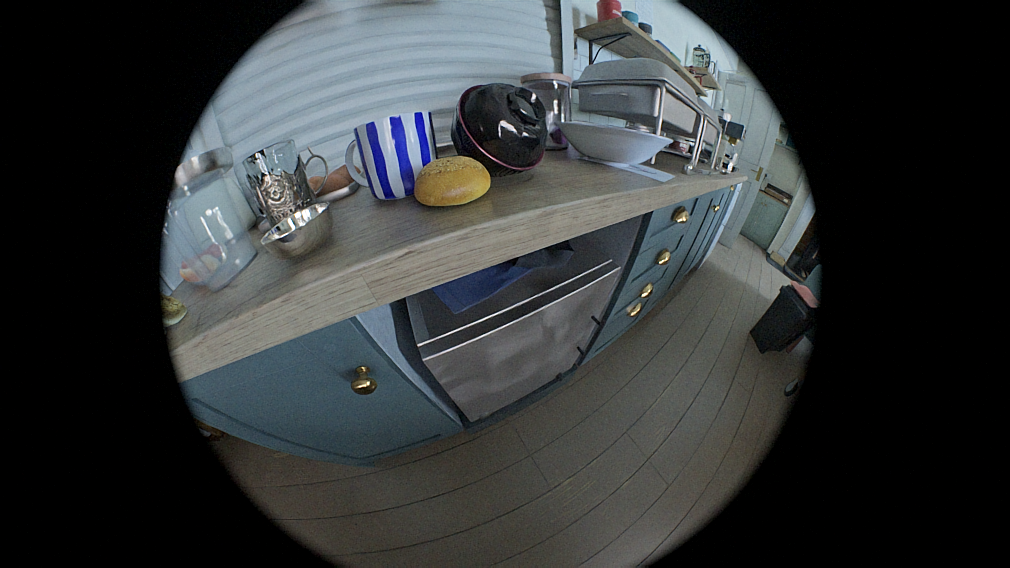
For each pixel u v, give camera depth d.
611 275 0.412
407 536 0.373
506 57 0.445
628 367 0.867
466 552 0.342
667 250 0.501
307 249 0.125
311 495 0.411
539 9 0.358
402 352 0.332
